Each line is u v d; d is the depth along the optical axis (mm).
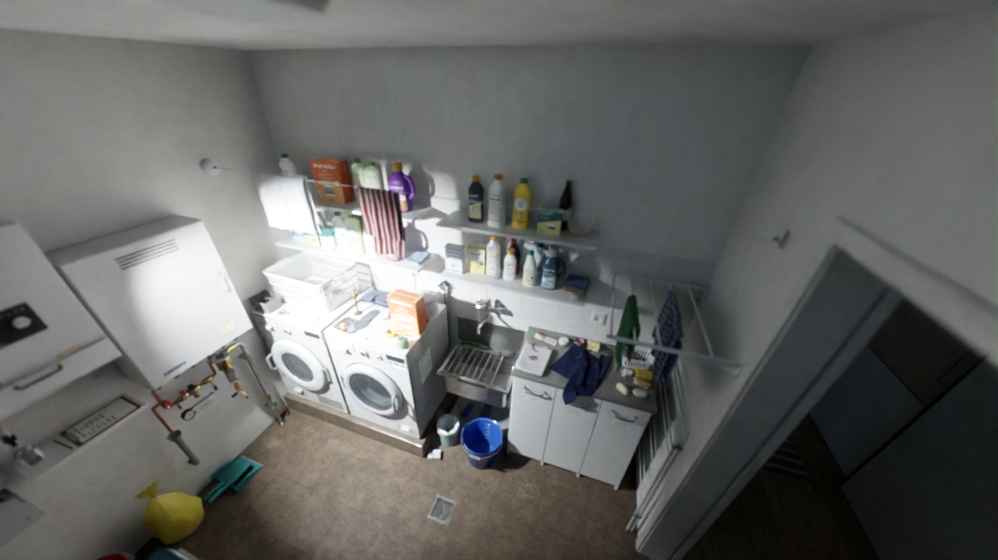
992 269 510
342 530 1991
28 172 1253
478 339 2462
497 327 2338
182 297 1664
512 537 1983
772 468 2374
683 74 1326
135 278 1470
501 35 1190
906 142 710
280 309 2242
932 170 640
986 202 536
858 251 770
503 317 2291
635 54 1344
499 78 1553
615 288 1902
